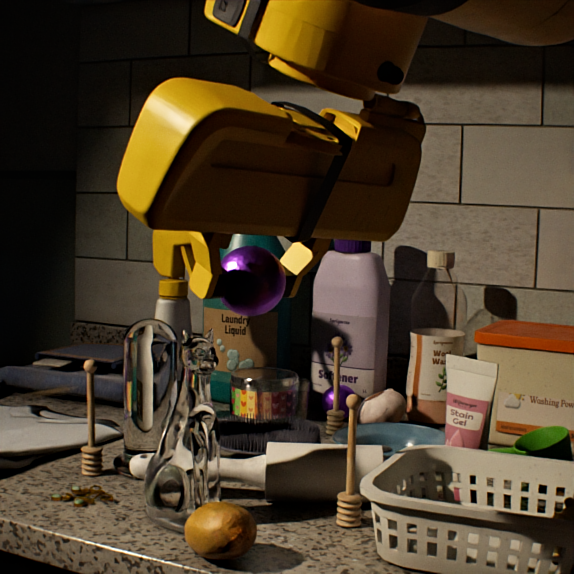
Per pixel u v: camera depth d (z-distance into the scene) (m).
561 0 0.393
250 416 0.945
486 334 0.974
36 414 1.044
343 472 0.772
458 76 1.122
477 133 1.119
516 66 1.090
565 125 1.072
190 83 0.474
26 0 1.416
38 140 1.427
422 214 1.159
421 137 0.586
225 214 0.494
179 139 0.449
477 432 0.777
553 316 1.100
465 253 1.140
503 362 0.971
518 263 1.113
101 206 1.370
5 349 1.496
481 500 0.747
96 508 0.758
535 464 0.730
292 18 0.466
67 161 1.405
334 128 0.512
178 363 1.024
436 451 0.762
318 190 0.531
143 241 1.343
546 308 1.103
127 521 0.732
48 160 1.421
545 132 1.083
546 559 0.598
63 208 1.416
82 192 1.387
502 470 0.741
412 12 0.369
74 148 1.397
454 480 0.785
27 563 0.741
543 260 1.099
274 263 0.544
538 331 1.005
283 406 1.053
